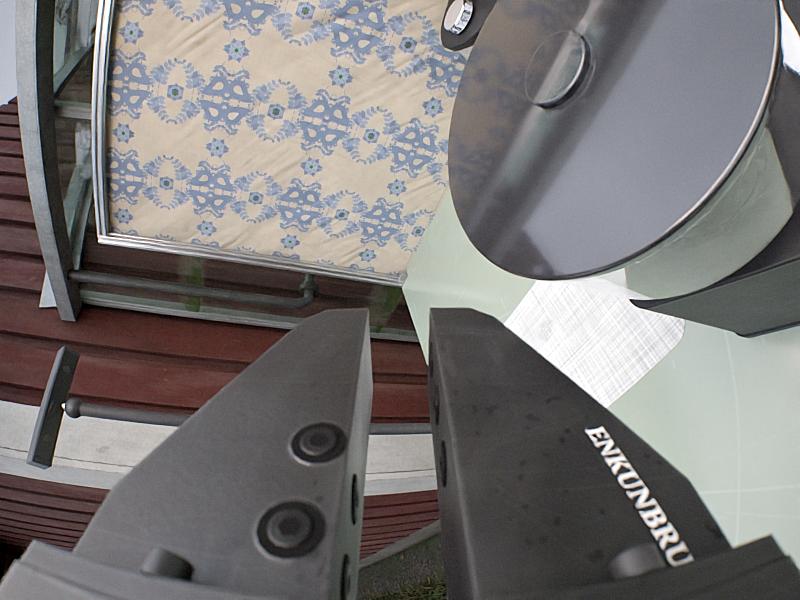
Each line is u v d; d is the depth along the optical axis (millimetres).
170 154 602
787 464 201
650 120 85
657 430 326
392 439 1056
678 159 78
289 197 724
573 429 54
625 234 93
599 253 101
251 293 1034
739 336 262
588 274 105
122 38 441
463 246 709
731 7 59
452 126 189
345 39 537
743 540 217
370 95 614
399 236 849
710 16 64
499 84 153
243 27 487
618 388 377
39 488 777
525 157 135
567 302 465
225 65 522
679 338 318
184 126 575
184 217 697
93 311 961
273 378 69
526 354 74
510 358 73
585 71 106
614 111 97
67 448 673
